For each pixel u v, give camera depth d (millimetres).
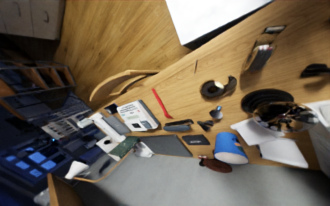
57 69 1853
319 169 315
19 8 902
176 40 849
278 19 180
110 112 650
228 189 389
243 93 275
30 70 1436
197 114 382
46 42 1600
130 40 1013
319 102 219
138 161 828
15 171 3335
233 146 300
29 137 3714
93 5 957
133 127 525
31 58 2132
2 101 1327
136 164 802
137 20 879
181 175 534
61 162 4156
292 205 288
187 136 469
